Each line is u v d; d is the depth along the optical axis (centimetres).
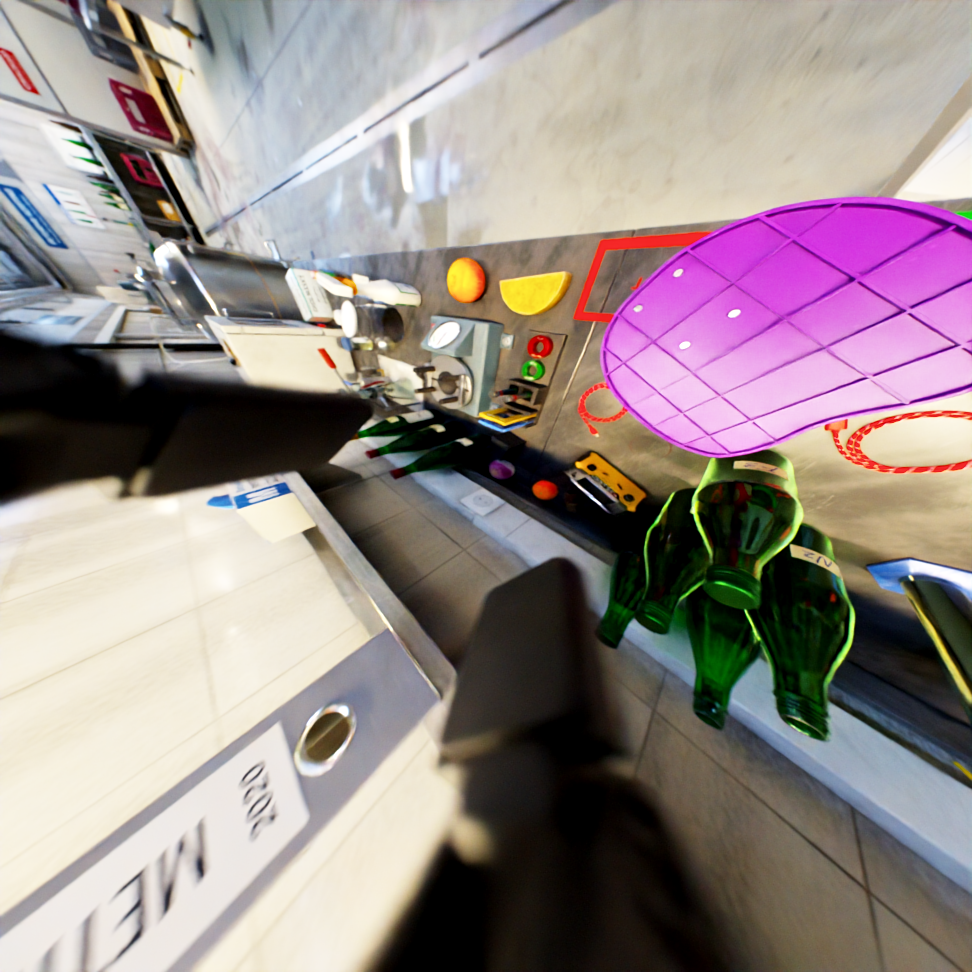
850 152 62.3
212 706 30.8
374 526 58.0
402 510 63.3
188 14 213.1
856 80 58.2
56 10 275.0
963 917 23.6
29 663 32.6
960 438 25.2
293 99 178.8
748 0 61.9
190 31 211.0
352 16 125.6
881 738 31.0
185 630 37.3
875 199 12.8
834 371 16.4
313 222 235.6
